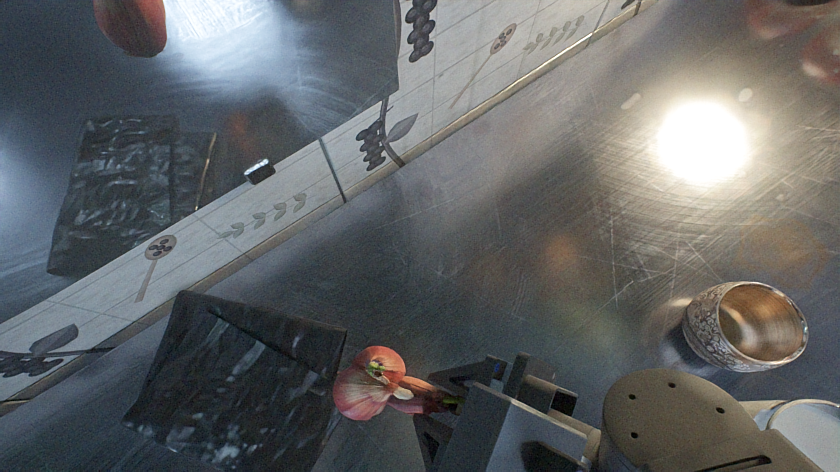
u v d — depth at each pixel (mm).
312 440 418
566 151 525
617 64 560
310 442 418
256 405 430
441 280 480
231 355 448
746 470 170
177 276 467
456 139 532
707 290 427
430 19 381
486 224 499
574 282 478
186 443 420
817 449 318
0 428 444
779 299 407
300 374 437
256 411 428
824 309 466
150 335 467
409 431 436
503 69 530
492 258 487
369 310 472
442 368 453
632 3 600
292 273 485
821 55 556
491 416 159
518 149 527
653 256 485
